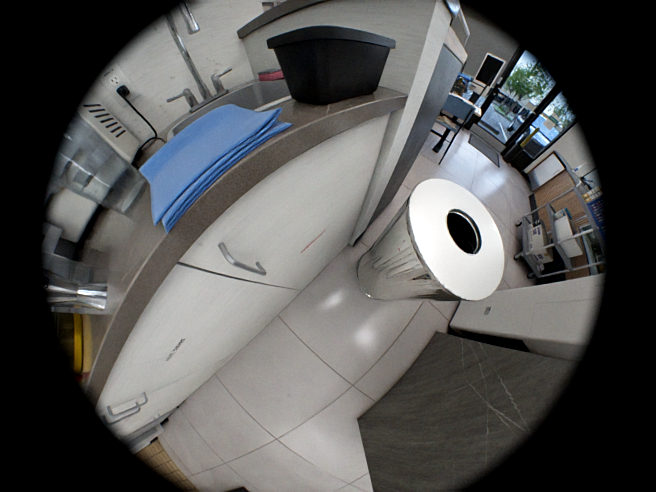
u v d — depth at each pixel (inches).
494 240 10.22
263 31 5.91
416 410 15.24
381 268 19.44
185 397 18.79
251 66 11.27
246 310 14.25
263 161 4.25
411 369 26.29
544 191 33.21
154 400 7.09
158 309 4.43
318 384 27.52
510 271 32.78
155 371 5.72
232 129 4.03
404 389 22.30
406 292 15.99
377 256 20.61
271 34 6.15
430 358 24.29
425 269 10.31
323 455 17.81
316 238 15.98
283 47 2.73
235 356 30.17
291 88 4.74
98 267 2.73
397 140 11.29
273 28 5.45
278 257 11.98
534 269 25.98
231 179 3.80
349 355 30.13
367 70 4.19
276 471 14.27
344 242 30.99
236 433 19.89
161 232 2.97
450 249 10.30
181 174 3.28
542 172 35.27
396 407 19.13
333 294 35.90
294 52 2.84
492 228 10.73
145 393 5.17
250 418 22.75
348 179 11.72
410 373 25.38
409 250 11.85
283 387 27.22
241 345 24.96
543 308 8.23
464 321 25.14
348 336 31.93
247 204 5.89
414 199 12.16
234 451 16.50
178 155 3.86
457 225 16.61
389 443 11.95
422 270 10.81
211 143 3.80
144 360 4.37
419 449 7.98
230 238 6.36
